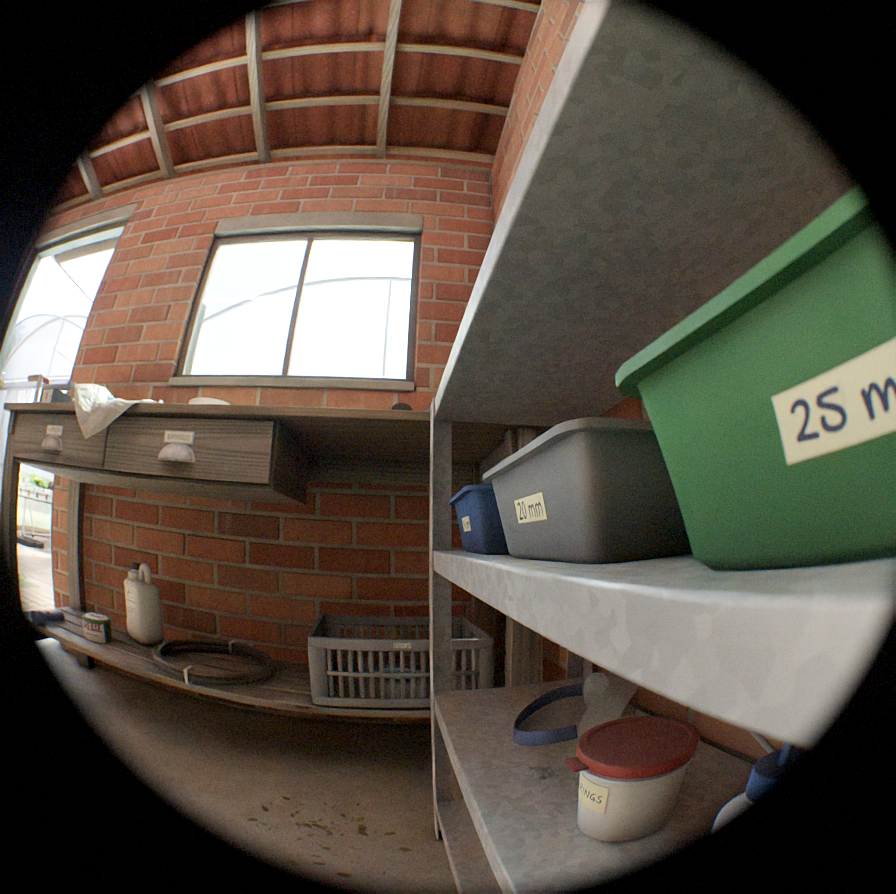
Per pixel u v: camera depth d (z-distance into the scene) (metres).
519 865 0.179
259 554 1.205
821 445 0.075
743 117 0.139
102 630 0.748
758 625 0.063
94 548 1.074
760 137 0.148
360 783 0.733
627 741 0.250
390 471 1.264
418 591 1.262
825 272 0.064
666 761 0.200
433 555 0.664
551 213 0.255
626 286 0.335
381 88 1.304
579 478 0.225
